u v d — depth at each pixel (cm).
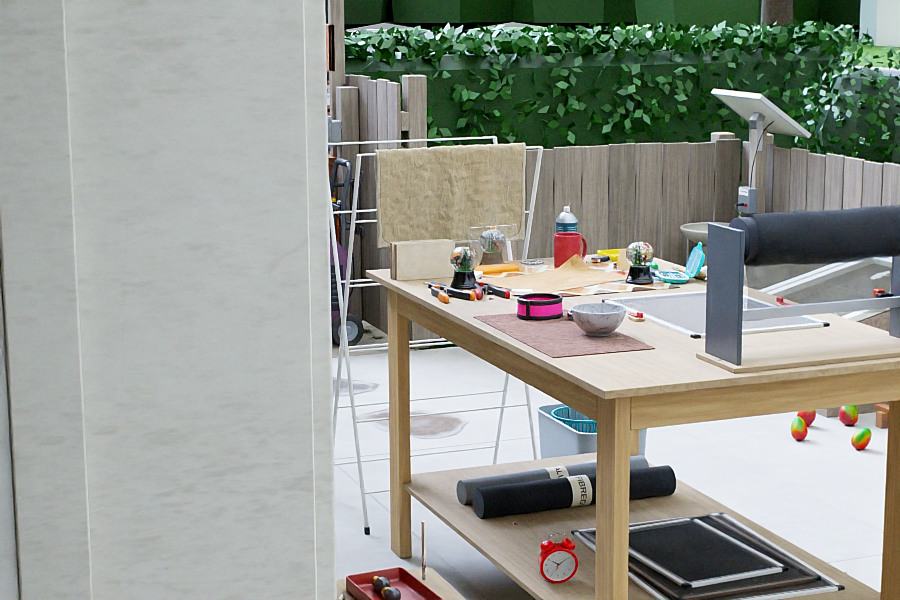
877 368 370.9
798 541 511.8
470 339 430.7
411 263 475.6
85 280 110.3
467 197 515.5
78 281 110.2
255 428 116.4
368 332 821.1
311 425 117.9
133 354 112.4
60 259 108.3
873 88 1190.1
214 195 112.5
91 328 111.0
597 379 356.6
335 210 830.6
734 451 610.1
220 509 116.5
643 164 807.8
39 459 110.1
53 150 107.0
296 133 113.8
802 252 365.3
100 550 113.9
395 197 506.4
